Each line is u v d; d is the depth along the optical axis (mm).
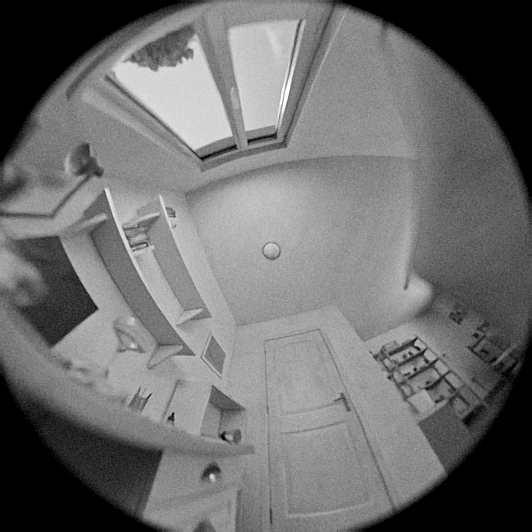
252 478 446
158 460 90
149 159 565
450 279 87
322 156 1262
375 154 1170
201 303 1053
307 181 1418
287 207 1553
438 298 2169
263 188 1462
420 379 1351
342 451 498
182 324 1013
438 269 103
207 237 1696
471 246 57
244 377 1393
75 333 276
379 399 731
